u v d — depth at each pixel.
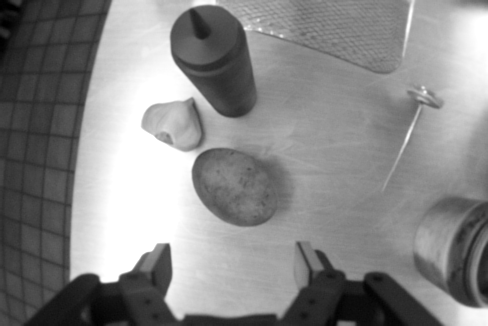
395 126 0.360
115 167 0.385
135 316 0.085
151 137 0.382
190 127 0.331
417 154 0.357
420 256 0.331
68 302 0.095
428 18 0.359
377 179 0.361
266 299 0.367
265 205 0.313
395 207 0.358
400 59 0.351
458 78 0.354
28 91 1.371
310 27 0.370
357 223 0.361
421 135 0.357
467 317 0.343
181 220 0.377
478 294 0.228
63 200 1.336
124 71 0.387
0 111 1.386
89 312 0.110
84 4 1.359
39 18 1.384
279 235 0.368
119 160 0.385
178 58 0.206
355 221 0.361
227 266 0.371
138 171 0.382
